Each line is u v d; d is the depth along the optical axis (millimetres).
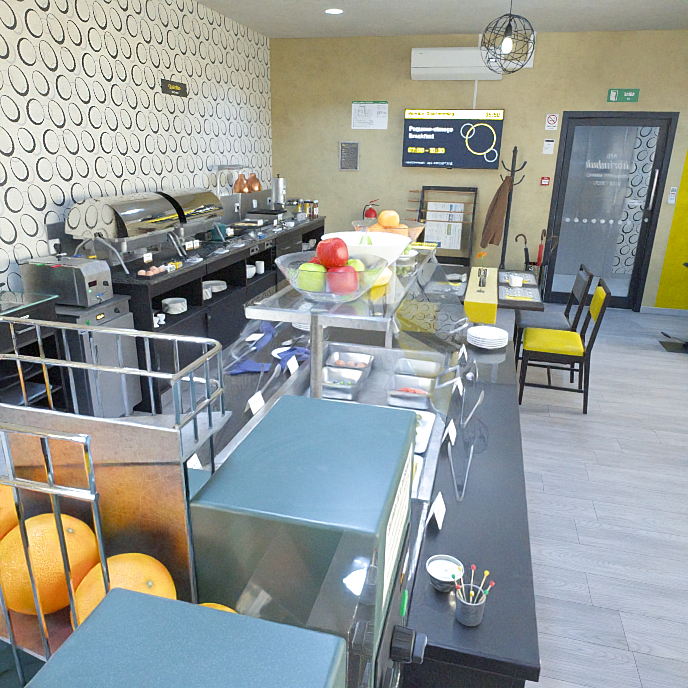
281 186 6208
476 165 6214
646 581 2339
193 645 324
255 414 1720
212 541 462
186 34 4744
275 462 513
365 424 588
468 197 6417
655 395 4161
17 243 3257
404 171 6496
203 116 5150
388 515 464
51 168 3449
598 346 5196
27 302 2812
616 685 1877
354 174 6644
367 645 458
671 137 5750
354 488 477
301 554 444
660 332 5653
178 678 303
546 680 1889
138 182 4307
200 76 5029
